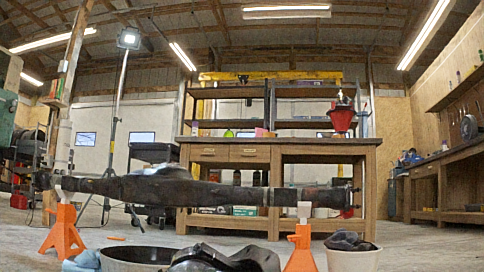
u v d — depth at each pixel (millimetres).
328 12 3930
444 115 4140
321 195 1083
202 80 5690
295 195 1067
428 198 4412
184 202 1115
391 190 5168
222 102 6327
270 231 2503
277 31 6437
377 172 5600
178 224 2642
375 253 952
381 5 5390
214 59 6632
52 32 5815
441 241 2057
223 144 2720
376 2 5380
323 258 1719
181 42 6958
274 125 3705
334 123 2890
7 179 6397
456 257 1368
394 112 5760
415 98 5422
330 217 2773
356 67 6218
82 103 6978
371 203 2407
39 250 1166
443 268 1177
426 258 1478
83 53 7080
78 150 6737
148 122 6543
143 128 6536
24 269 855
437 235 2468
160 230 2849
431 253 1609
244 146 2685
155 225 3297
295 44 6387
